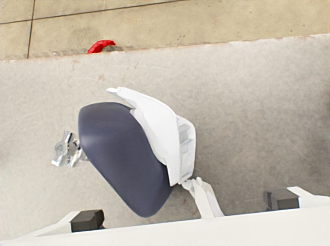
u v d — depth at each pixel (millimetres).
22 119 338
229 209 257
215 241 52
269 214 63
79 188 302
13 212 320
